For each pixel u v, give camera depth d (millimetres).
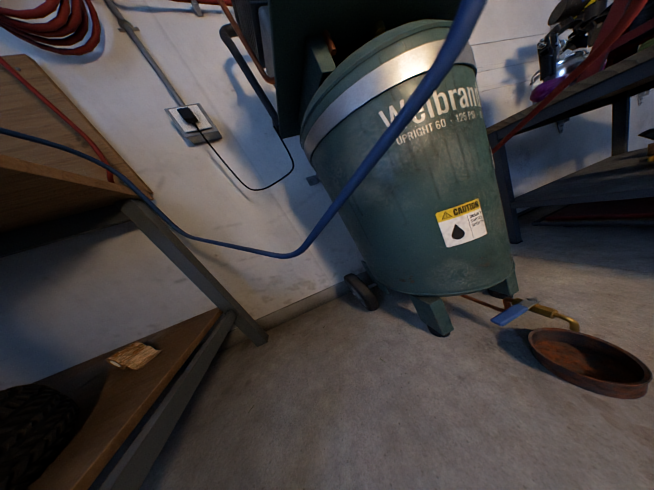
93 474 191
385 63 210
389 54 208
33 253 480
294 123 431
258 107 564
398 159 256
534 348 295
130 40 456
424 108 226
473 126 246
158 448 226
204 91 518
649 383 241
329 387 389
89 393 338
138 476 198
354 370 408
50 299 508
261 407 397
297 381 431
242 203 603
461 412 277
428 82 100
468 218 275
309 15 215
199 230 581
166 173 529
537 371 294
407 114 112
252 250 315
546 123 663
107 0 420
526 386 281
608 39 208
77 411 267
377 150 132
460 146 245
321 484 253
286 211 650
